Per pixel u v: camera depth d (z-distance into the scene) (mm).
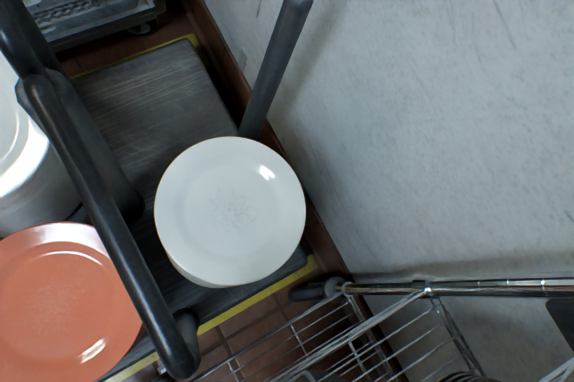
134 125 1086
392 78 659
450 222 693
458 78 549
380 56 661
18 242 787
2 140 746
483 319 737
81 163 398
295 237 764
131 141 1078
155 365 1180
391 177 784
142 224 1049
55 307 789
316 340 1267
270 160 781
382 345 1183
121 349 786
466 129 575
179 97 1119
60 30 1109
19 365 761
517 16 450
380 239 934
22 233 789
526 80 471
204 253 739
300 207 775
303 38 841
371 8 633
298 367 652
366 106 753
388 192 817
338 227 1113
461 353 688
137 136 1083
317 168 1061
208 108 1128
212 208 757
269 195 780
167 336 386
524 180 531
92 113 1072
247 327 1239
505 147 533
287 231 767
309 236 1305
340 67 771
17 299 781
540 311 612
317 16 765
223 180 769
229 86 1337
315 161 1053
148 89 1107
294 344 1253
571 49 420
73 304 795
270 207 776
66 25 1102
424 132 650
